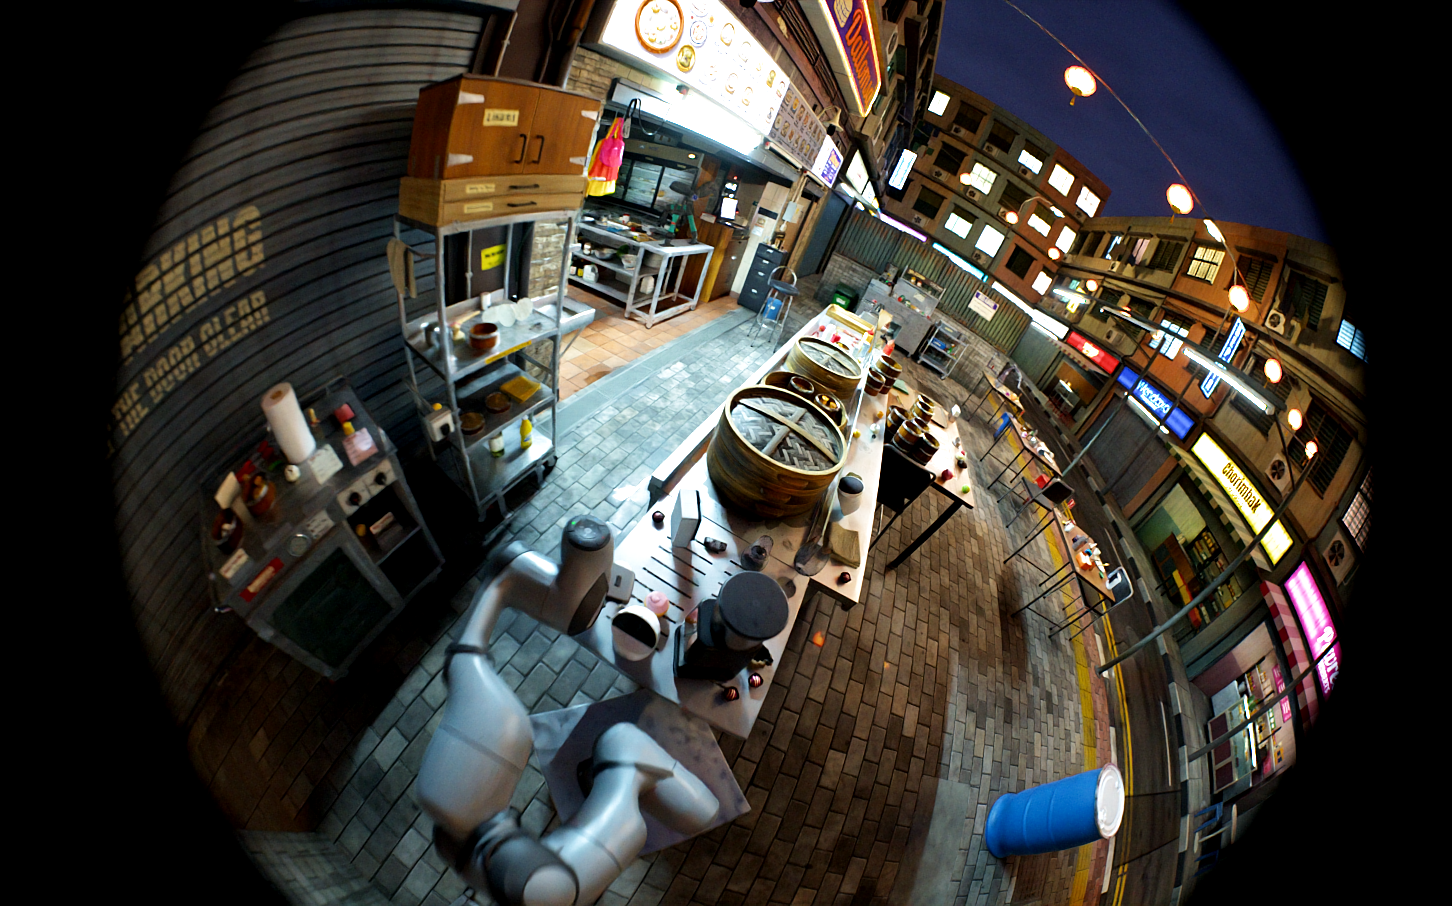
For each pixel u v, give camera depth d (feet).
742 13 4.210
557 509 6.103
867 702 5.238
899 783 4.137
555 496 6.279
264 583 1.194
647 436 8.293
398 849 1.185
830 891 2.575
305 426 1.938
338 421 2.399
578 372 9.146
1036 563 10.138
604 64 3.335
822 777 4.084
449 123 1.635
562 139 2.804
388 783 1.834
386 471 2.641
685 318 13.844
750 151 8.772
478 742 0.760
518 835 0.607
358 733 2.045
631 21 2.681
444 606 4.054
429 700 3.018
